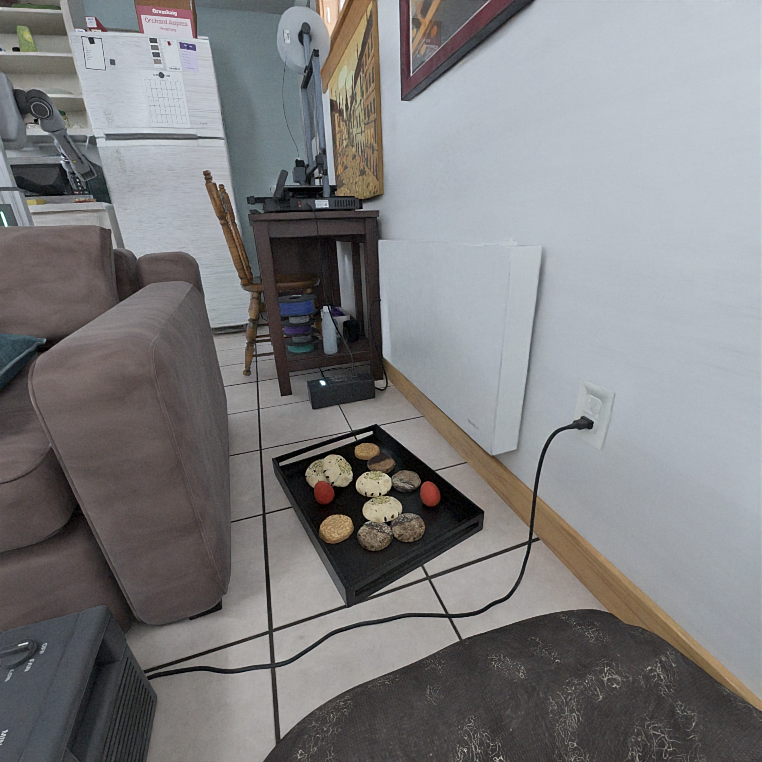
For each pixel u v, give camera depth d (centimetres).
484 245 72.4
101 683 42.8
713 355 44.1
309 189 146.7
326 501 90.9
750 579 43.5
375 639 62.3
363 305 197.7
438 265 90.6
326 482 92.0
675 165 44.5
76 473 45.5
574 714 39.1
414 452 115.1
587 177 56.8
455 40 78.1
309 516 89.2
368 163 147.4
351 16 138.7
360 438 124.0
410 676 42.0
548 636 45.5
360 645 61.5
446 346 93.6
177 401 51.0
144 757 45.8
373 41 122.2
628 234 52.1
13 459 46.2
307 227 138.4
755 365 40.1
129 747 43.0
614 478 61.2
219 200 148.3
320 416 139.8
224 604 69.2
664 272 48.2
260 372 186.4
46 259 81.6
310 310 159.4
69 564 50.9
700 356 45.6
